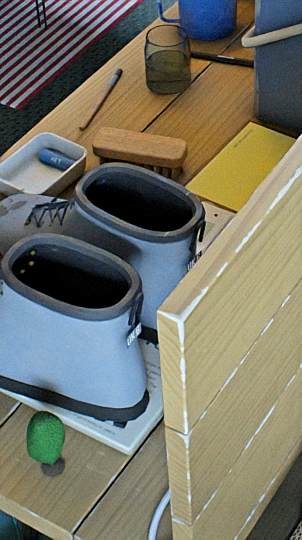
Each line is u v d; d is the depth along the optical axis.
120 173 1.011
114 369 0.915
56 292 0.982
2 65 2.768
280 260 0.750
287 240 0.749
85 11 2.971
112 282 0.925
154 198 1.010
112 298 0.935
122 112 1.360
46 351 0.927
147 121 1.345
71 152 1.271
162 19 1.480
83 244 0.925
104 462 0.946
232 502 0.839
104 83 1.410
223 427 0.756
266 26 1.253
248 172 1.260
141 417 0.974
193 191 1.235
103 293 0.940
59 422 0.901
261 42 1.248
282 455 0.931
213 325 0.672
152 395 0.994
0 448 0.957
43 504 0.910
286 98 1.299
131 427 0.964
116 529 0.890
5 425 0.978
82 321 0.871
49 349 0.923
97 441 0.965
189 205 0.971
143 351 1.037
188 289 0.643
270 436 0.875
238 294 0.695
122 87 1.402
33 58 2.791
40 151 1.271
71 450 0.957
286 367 0.850
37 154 1.281
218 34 1.481
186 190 0.980
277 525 1.551
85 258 0.930
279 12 1.231
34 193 1.194
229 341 0.708
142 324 1.028
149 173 1.000
